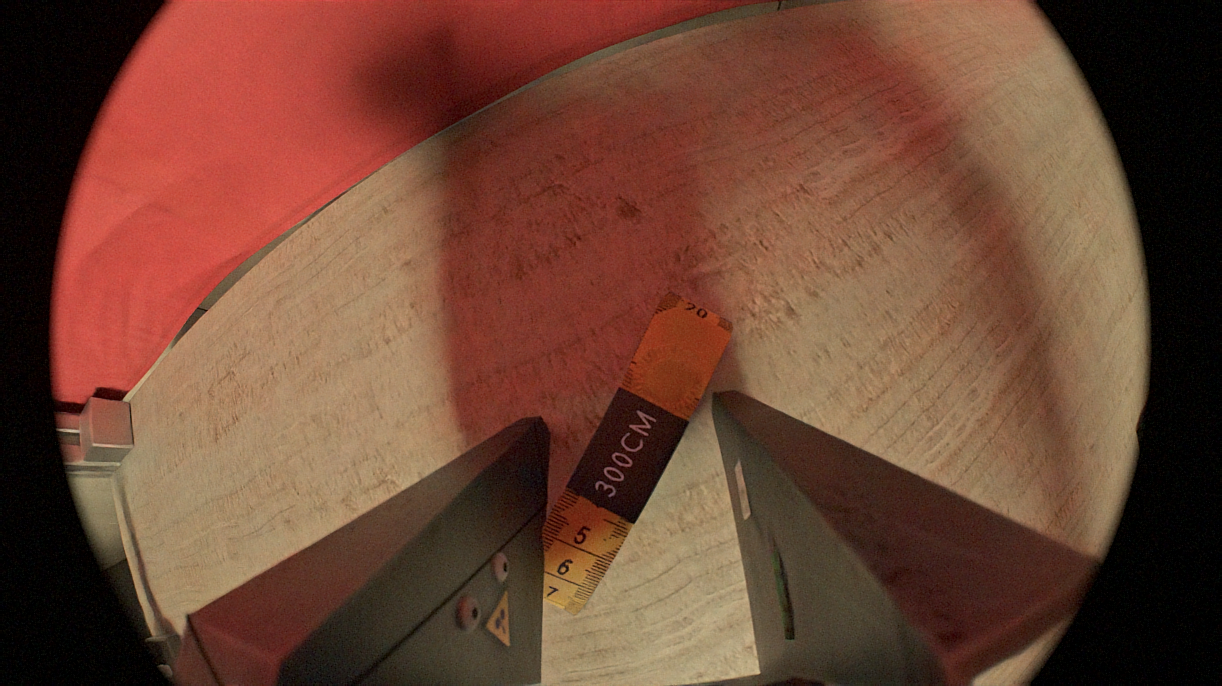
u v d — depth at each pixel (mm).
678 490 115
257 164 114
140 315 127
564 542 94
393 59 110
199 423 142
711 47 149
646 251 131
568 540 94
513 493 81
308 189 142
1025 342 107
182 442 142
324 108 112
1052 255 111
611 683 103
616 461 98
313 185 141
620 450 99
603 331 128
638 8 139
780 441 60
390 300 139
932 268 118
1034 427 99
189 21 52
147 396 153
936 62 138
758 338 122
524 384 127
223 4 56
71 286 80
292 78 93
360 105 120
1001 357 108
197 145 88
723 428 96
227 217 127
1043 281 109
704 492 114
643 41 256
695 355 98
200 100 76
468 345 132
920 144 129
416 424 128
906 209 124
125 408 150
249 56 76
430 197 147
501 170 145
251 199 127
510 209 141
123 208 83
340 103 114
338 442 130
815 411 115
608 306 129
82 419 120
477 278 136
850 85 138
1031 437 99
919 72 137
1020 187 119
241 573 123
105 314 106
